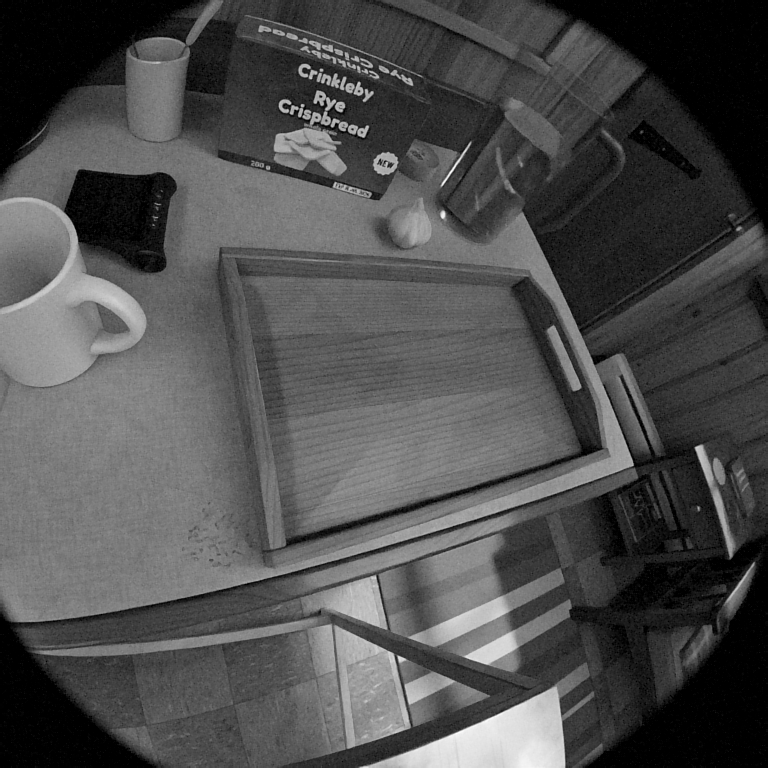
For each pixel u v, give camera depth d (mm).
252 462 239
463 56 435
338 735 932
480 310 417
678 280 1261
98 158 306
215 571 230
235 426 271
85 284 181
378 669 1045
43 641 175
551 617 1336
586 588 1460
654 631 1066
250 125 331
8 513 193
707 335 1528
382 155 375
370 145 363
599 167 674
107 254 278
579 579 1463
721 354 1479
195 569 226
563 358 462
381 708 1003
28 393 221
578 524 1572
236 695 883
